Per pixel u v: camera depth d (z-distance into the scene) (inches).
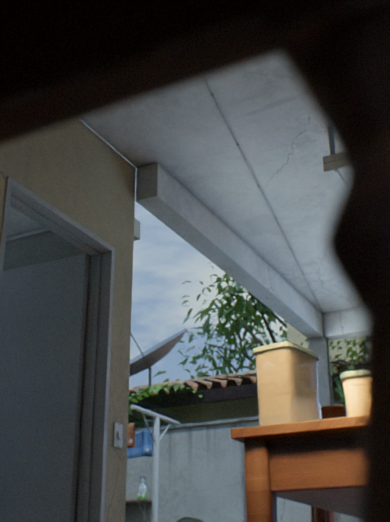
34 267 164.68
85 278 157.80
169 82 10.47
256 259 218.16
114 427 146.72
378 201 6.72
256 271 216.30
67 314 155.79
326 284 241.75
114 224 161.91
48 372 152.54
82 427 146.20
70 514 138.42
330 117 8.16
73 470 141.77
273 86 146.62
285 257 222.22
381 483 6.16
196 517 314.31
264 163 173.25
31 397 152.17
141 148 167.64
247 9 9.34
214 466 318.74
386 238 6.71
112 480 143.10
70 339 153.09
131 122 158.29
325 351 262.06
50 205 141.90
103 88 10.61
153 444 239.50
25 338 158.51
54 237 173.08
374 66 7.39
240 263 206.45
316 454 62.47
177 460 328.10
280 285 232.66
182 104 152.30
